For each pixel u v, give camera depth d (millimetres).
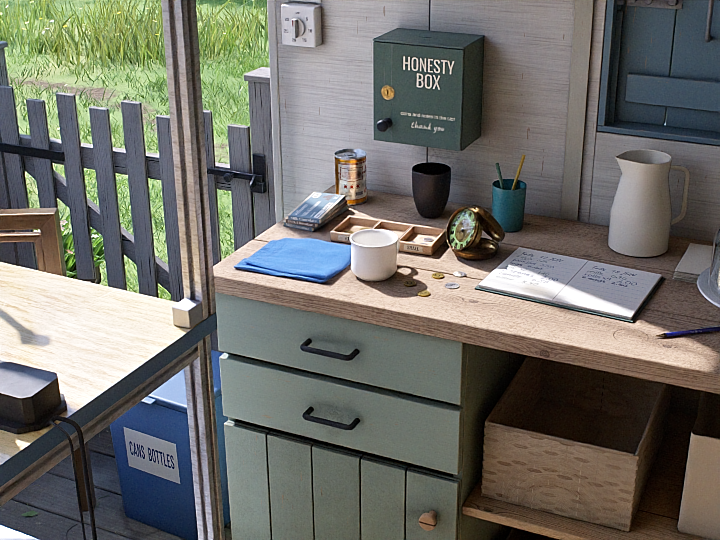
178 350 1849
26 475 1574
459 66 2188
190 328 1877
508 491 2086
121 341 1834
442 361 1959
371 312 1964
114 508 2906
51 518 2865
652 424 2064
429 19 2315
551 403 2427
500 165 2370
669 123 2222
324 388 2100
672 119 2217
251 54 9351
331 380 2096
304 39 2420
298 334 2078
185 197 1831
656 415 2115
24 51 9468
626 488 1975
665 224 2131
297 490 2232
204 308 1900
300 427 2163
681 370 1745
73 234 3362
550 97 2264
